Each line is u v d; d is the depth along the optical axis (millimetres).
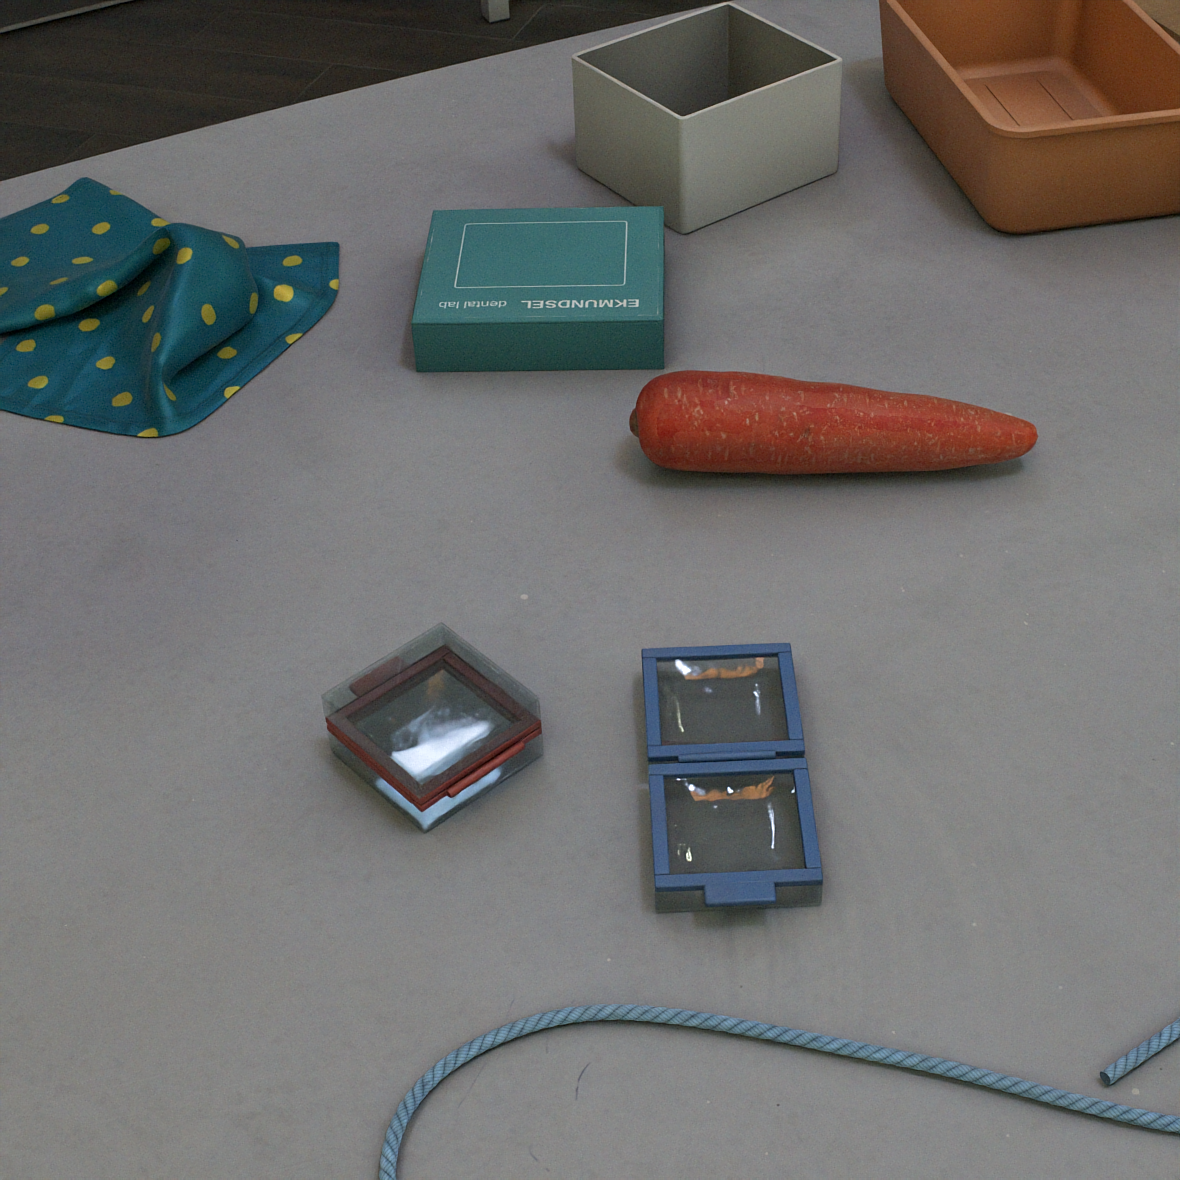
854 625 687
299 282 874
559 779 635
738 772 617
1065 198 873
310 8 3138
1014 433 734
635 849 610
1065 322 830
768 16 1079
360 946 584
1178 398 785
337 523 741
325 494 755
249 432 789
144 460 777
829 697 659
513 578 713
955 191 920
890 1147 523
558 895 597
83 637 696
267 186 947
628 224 854
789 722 632
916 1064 538
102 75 2981
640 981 570
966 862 601
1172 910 582
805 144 912
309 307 854
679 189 880
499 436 780
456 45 3001
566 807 625
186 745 652
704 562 716
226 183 952
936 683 663
